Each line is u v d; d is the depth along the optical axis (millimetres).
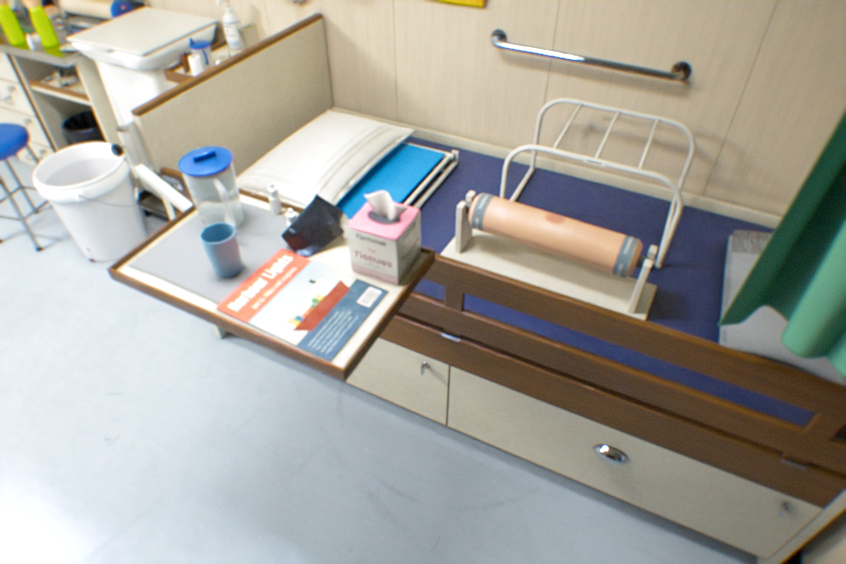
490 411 1644
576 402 1439
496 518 1667
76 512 1677
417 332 1565
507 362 1466
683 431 1324
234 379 2050
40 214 2818
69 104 2802
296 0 2109
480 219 1528
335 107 2383
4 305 2336
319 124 1954
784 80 1567
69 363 2105
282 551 1598
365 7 2036
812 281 943
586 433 1500
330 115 2029
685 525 1556
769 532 1409
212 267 1208
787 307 1064
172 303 1140
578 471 1630
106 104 2482
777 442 1210
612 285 1557
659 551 1588
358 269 1182
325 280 1170
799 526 1343
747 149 1734
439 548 1603
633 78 1762
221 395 1998
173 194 1480
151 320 2269
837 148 802
